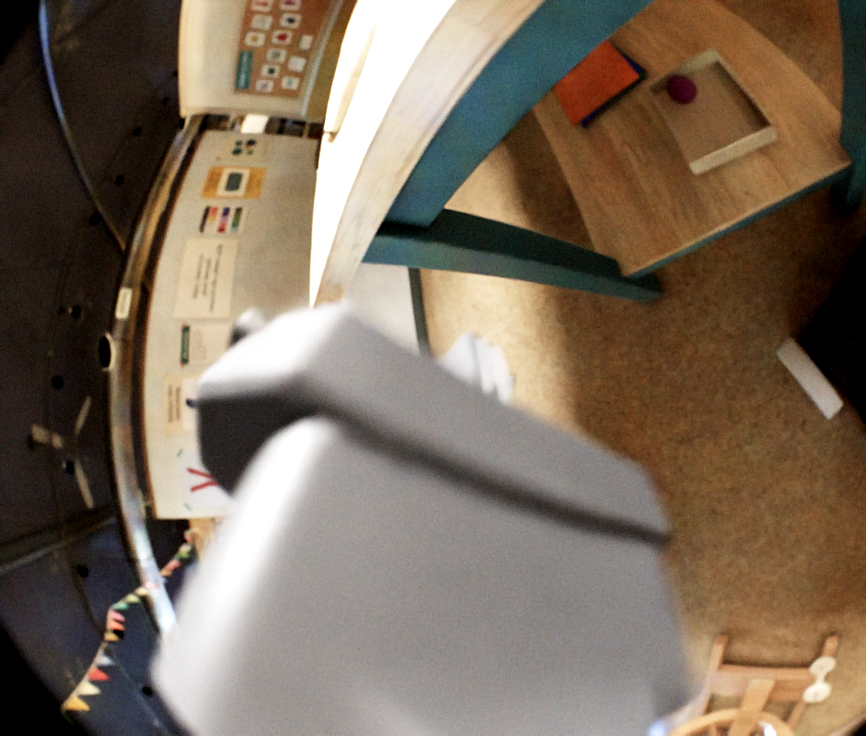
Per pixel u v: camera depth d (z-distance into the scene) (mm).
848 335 252
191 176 1293
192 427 1077
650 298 776
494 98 193
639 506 58
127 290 2495
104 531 1623
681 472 706
